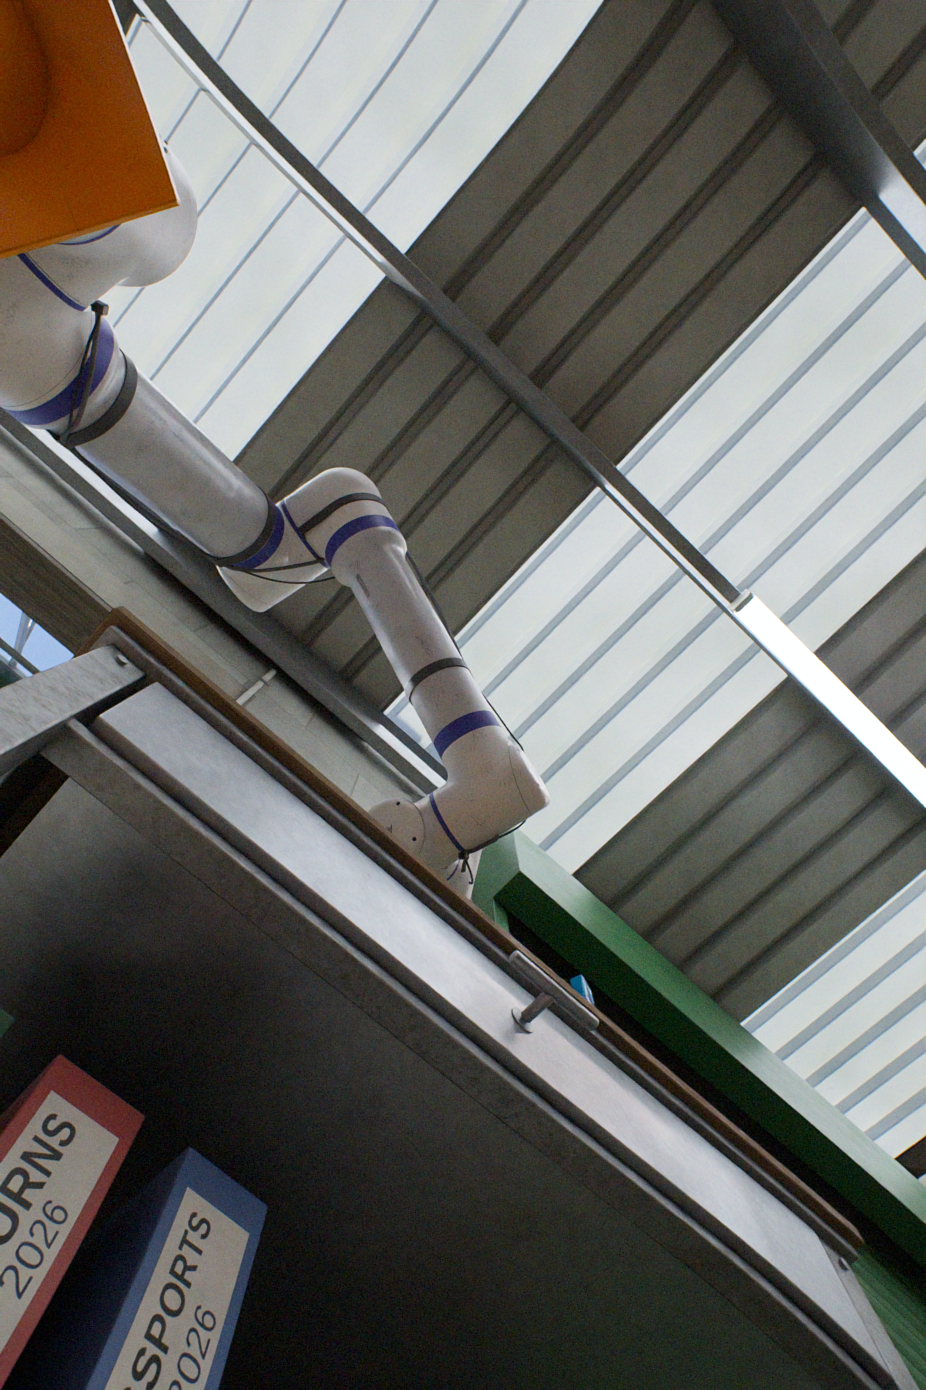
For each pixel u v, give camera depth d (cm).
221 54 257.7
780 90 253.5
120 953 65.4
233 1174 70.6
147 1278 45.9
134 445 103.6
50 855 63.4
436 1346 75.1
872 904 328.8
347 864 71.2
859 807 322.2
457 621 302.5
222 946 65.3
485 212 267.0
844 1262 84.8
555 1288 73.5
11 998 66.5
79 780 59.1
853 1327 75.1
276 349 279.6
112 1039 67.4
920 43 258.2
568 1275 73.1
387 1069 67.9
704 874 327.0
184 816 60.1
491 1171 70.4
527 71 256.5
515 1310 74.1
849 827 322.3
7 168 65.4
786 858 324.3
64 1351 45.8
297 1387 76.2
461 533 294.2
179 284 274.8
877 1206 268.5
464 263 272.3
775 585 296.5
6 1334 40.1
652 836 323.2
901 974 336.8
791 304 272.0
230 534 123.4
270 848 63.4
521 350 277.8
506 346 277.6
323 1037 67.2
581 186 264.3
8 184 65.7
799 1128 261.5
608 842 328.7
